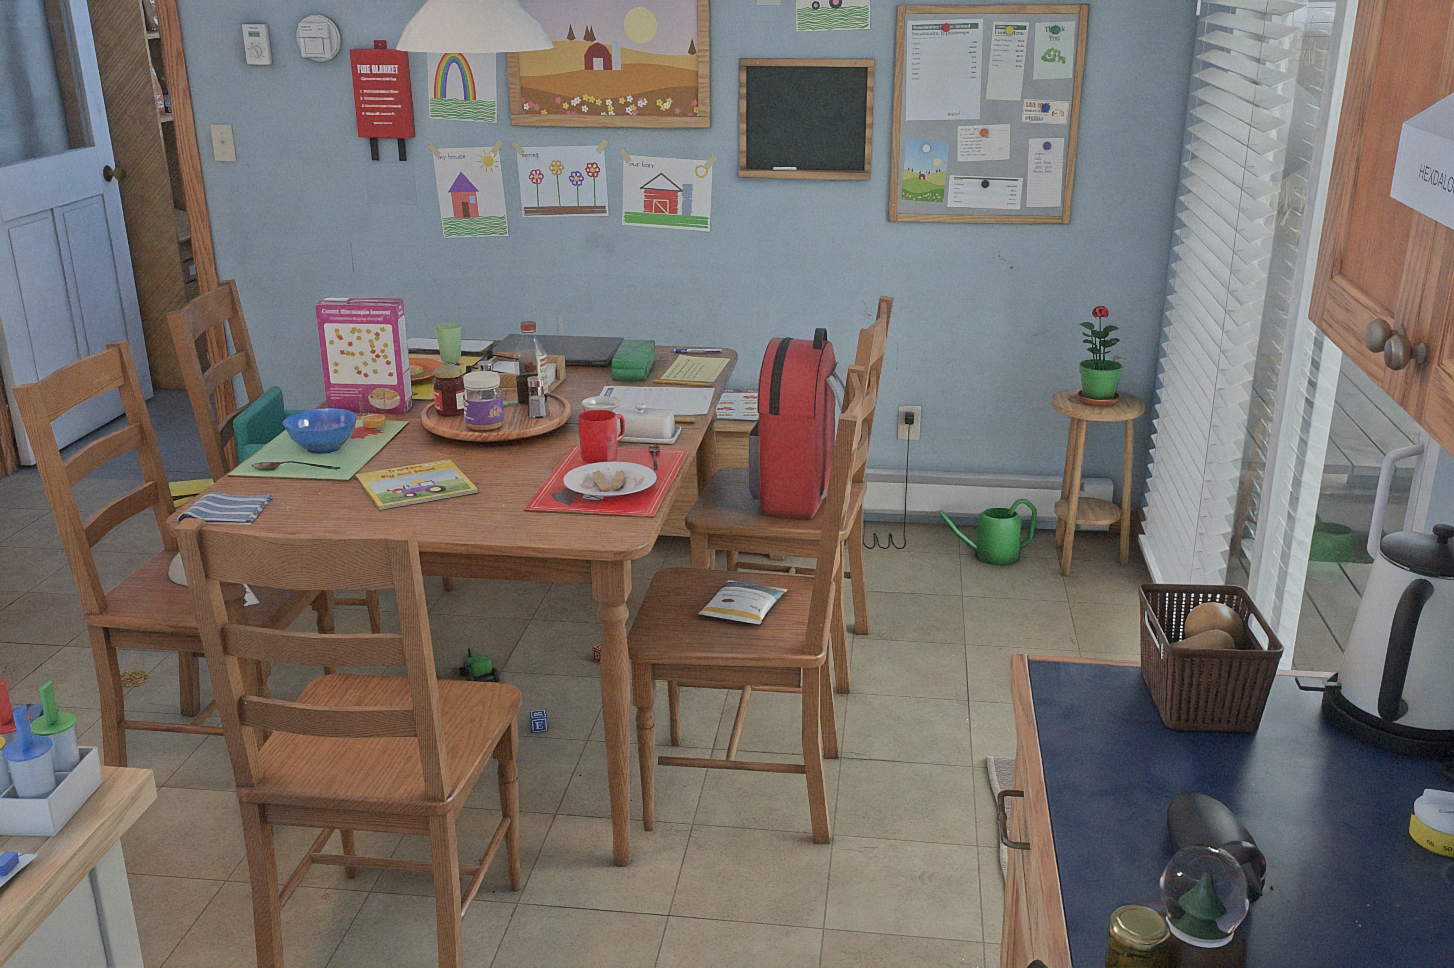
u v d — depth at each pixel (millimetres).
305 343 4622
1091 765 1547
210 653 2210
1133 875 1364
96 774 1539
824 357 3347
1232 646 1623
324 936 2662
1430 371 1197
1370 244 1397
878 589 4090
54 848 1440
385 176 4379
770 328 4392
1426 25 1276
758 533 3386
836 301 4333
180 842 2946
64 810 1476
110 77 5536
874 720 3393
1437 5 1252
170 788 3136
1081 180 4105
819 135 4151
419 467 2899
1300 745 1586
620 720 2718
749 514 3458
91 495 4828
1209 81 3324
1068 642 3773
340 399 3263
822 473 3402
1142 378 4294
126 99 5560
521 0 4122
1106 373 3993
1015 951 1840
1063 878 1359
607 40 4131
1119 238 4151
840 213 4232
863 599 3775
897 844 2923
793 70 4094
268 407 3650
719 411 4211
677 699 3240
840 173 4145
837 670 3494
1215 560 3146
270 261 4533
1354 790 1502
